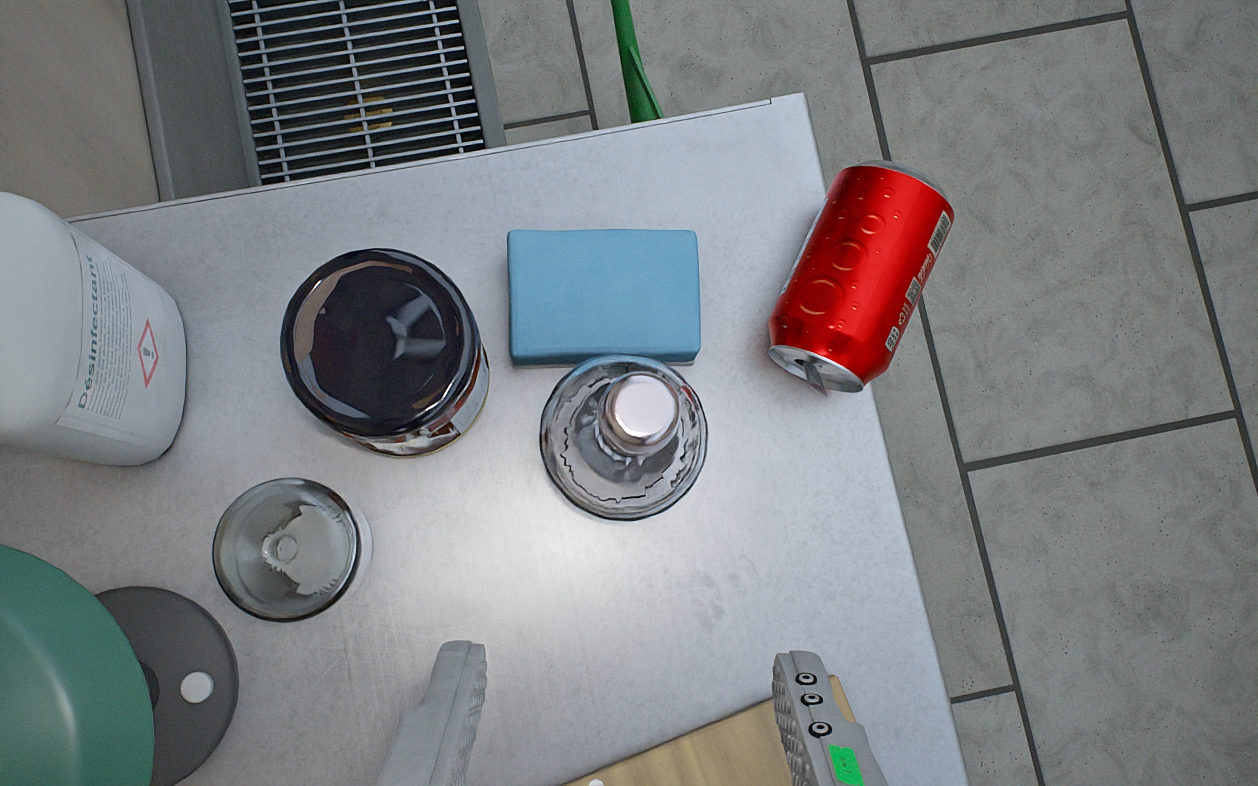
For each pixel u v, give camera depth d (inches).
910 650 22.45
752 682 22.18
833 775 8.59
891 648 22.44
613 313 21.58
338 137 56.87
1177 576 59.18
